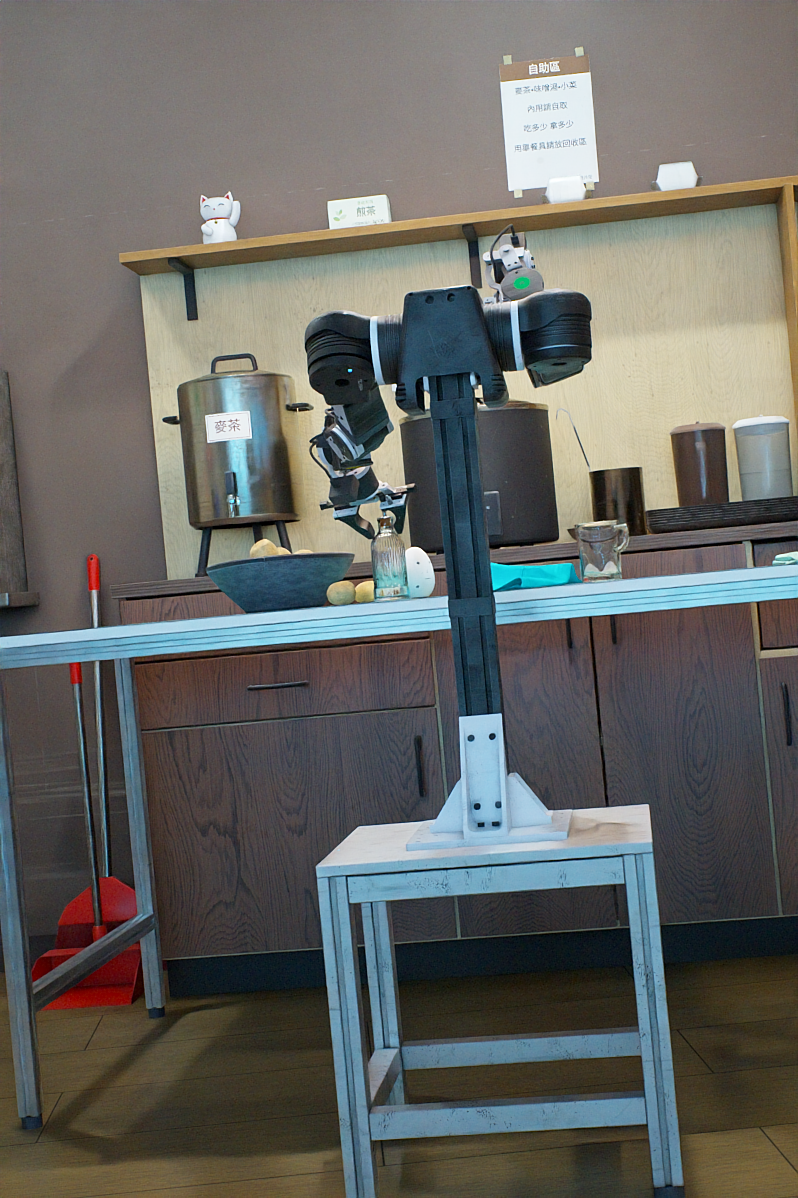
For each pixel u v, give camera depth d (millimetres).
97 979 4334
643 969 2483
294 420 4312
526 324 2653
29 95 4593
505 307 2664
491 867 2507
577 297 2649
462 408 2673
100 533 4586
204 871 4056
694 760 3932
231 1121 3077
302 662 4026
